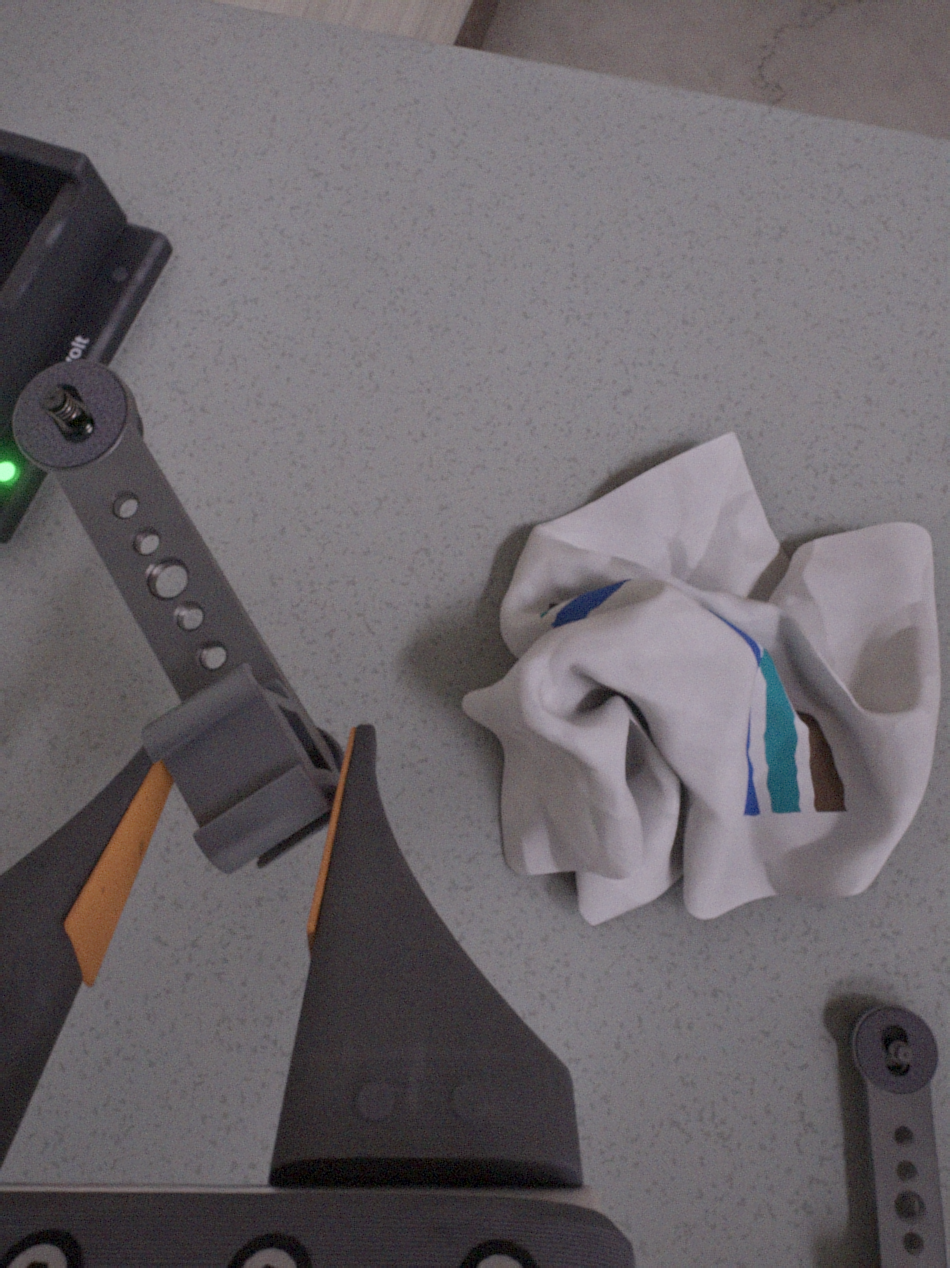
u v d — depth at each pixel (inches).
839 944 12.48
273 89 17.58
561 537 14.13
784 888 12.02
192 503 15.22
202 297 16.37
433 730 13.80
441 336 15.71
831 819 11.57
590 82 16.96
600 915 12.18
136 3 18.54
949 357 14.78
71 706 14.41
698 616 10.88
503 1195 3.68
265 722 6.01
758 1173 11.80
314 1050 4.08
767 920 12.64
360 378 15.61
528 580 13.32
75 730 14.29
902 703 11.23
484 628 14.18
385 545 14.71
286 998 12.90
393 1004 4.28
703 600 12.11
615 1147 12.02
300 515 14.99
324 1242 3.12
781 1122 11.94
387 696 14.01
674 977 12.54
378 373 15.61
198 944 13.22
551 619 12.56
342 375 15.66
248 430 15.52
